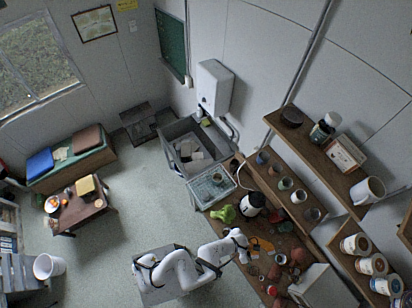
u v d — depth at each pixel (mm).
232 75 1016
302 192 837
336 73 523
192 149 1778
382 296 492
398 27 302
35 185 1716
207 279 600
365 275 550
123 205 2024
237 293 1545
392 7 289
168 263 621
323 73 567
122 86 2077
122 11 1424
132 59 1887
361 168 578
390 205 511
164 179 2245
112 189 2130
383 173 505
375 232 603
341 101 555
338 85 538
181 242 1828
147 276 668
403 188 433
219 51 1051
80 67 1591
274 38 673
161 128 1631
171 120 2814
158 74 2257
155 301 884
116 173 2259
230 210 1110
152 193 2133
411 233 328
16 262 1168
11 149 1643
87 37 1413
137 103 2418
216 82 990
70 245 1695
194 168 1567
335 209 784
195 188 1315
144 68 2070
